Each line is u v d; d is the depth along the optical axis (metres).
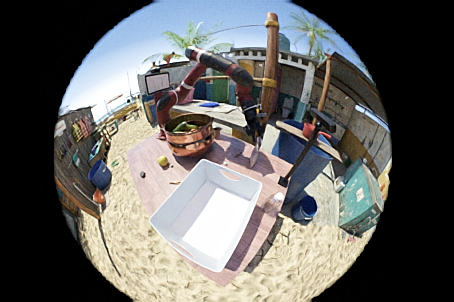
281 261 0.504
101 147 1.459
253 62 2.862
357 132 0.984
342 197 0.758
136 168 0.534
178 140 0.474
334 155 0.411
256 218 0.358
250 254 0.242
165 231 0.229
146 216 0.868
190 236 0.290
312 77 1.219
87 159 0.768
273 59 0.321
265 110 0.566
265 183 0.488
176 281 0.329
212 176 0.450
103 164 0.997
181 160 0.604
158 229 0.200
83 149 0.638
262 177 0.517
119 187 1.077
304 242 0.595
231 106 1.262
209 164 0.398
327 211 0.787
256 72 3.295
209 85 3.406
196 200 0.411
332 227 0.550
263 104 0.547
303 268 0.307
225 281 0.152
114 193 0.963
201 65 0.498
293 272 0.323
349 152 1.452
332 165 1.491
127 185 1.143
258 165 0.582
